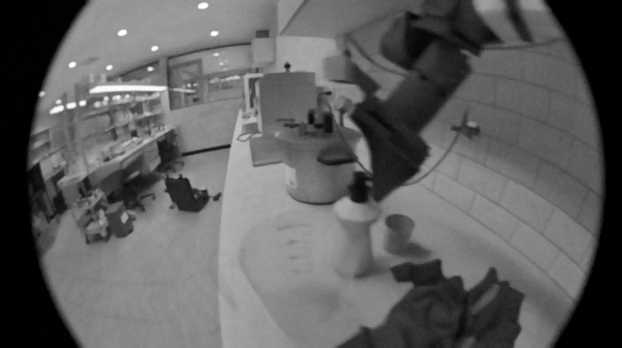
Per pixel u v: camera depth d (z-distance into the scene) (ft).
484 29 0.317
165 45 7.855
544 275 0.548
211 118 13.591
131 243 4.608
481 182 1.242
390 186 0.763
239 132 4.905
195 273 4.121
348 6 1.570
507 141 0.945
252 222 1.457
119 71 7.938
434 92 0.523
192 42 9.209
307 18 1.968
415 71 0.546
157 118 11.669
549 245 0.578
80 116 3.199
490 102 1.010
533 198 0.762
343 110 1.677
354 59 2.636
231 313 0.755
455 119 1.391
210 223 6.142
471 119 1.231
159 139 9.124
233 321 0.715
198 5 4.839
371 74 2.369
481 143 1.187
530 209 0.788
